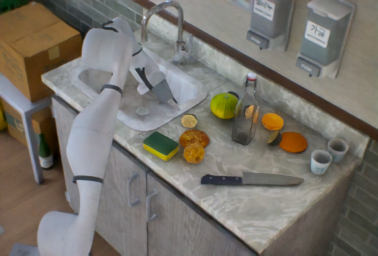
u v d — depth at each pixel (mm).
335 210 1862
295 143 1755
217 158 1704
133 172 1855
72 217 1148
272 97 1884
